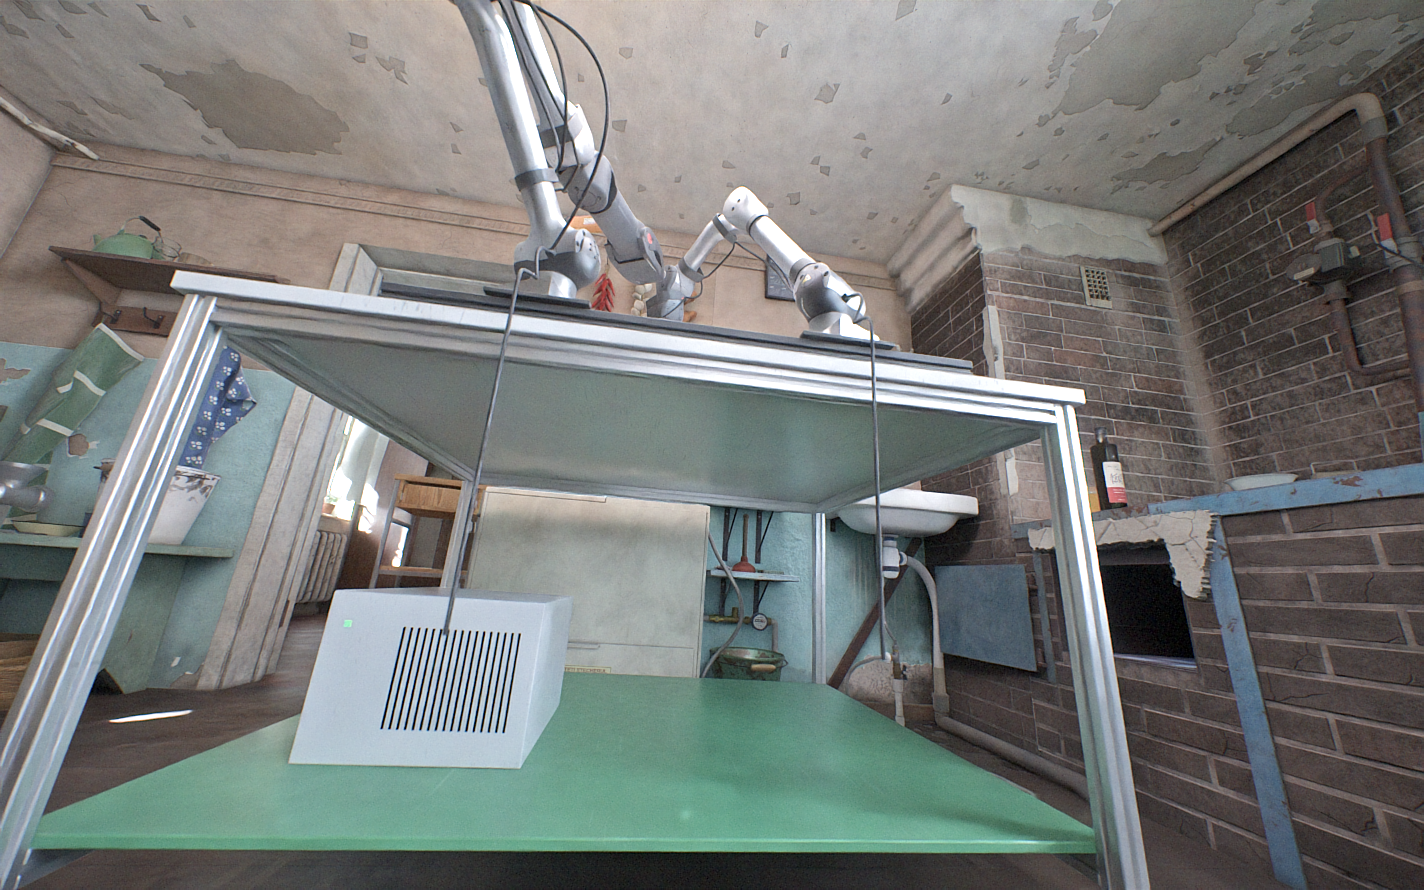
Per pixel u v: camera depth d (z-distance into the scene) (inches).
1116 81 64.04
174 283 20.87
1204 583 42.78
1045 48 60.83
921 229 88.99
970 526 74.57
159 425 19.63
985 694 67.89
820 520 60.64
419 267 92.48
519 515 60.38
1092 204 83.58
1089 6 56.30
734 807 22.53
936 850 20.60
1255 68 61.42
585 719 34.75
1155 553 48.37
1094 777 21.94
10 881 16.14
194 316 21.25
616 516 62.00
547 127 26.47
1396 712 31.61
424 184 89.56
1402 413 55.77
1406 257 52.91
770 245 32.79
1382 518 33.10
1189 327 79.28
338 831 18.22
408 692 25.33
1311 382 63.84
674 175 83.56
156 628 64.91
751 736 33.52
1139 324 79.34
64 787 37.36
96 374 73.17
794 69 65.37
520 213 93.24
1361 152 61.29
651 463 46.09
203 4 62.58
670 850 19.24
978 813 23.74
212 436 73.35
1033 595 61.61
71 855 17.90
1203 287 77.78
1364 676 33.16
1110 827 20.99
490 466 52.50
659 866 32.51
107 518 18.62
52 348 74.96
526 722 25.75
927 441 34.09
